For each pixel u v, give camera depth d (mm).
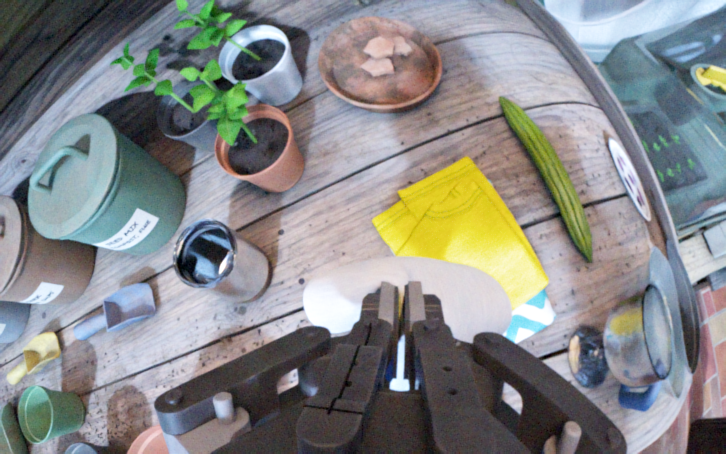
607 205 158
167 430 112
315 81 387
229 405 105
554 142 197
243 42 380
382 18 286
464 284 143
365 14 317
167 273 555
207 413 109
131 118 529
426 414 72
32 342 716
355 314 162
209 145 464
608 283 186
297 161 389
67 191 461
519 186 249
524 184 244
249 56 379
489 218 267
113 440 631
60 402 628
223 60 394
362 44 328
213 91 319
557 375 65
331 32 336
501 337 82
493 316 143
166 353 560
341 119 375
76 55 431
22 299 623
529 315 257
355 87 349
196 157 514
